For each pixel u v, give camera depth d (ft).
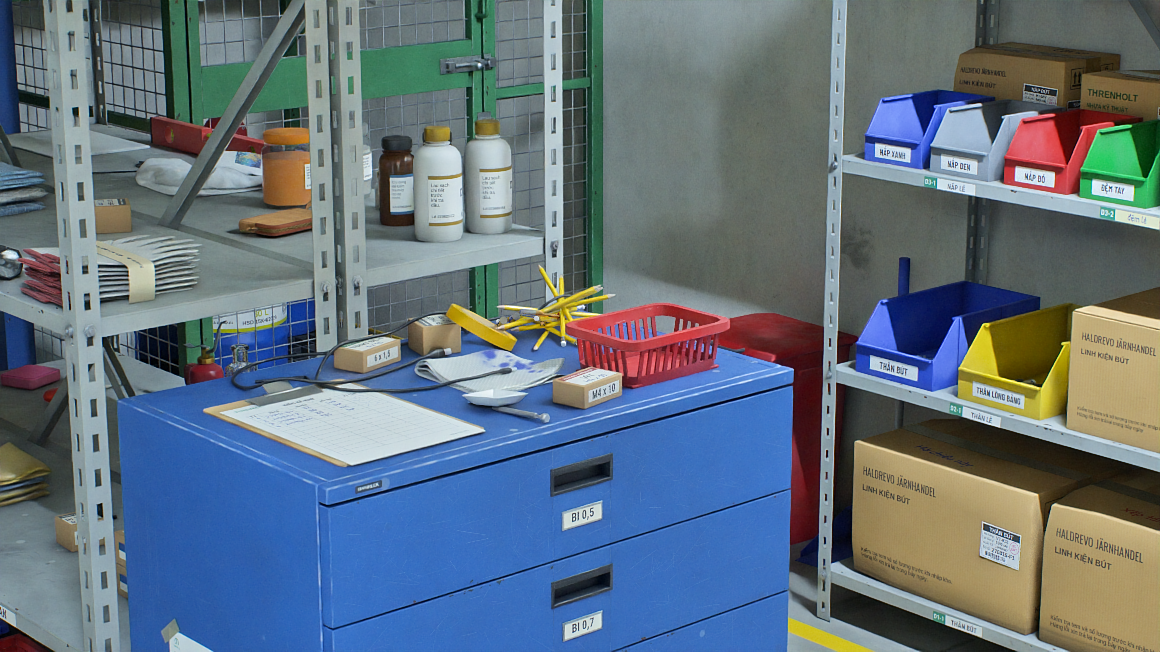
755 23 17.621
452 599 8.950
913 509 14.985
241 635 9.110
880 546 15.285
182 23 16.153
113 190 12.558
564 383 9.477
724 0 17.846
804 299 17.718
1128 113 14.161
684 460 9.709
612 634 9.612
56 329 9.753
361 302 10.571
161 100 21.858
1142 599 13.635
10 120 17.879
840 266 17.353
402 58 17.551
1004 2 15.695
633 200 19.109
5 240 11.235
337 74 10.256
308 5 10.050
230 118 10.924
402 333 22.134
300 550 8.637
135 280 9.869
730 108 18.001
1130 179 13.180
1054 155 14.209
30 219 11.756
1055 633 14.204
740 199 18.090
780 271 17.874
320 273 10.378
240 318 19.733
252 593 8.982
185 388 9.781
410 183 11.517
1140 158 13.824
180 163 12.803
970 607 14.727
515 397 9.435
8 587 10.888
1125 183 13.212
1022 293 15.379
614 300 19.528
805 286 17.685
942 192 16.427
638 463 9.519
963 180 14.064
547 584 9.292
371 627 8.692
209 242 11.177
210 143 11.110
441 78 17.850
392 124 21.663
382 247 11.051
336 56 10.238
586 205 19.251
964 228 16.323
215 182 12.468
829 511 15.469
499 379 9.849
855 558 15.504
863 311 17.245
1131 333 13.344
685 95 18.385
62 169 9.422
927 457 14.955
